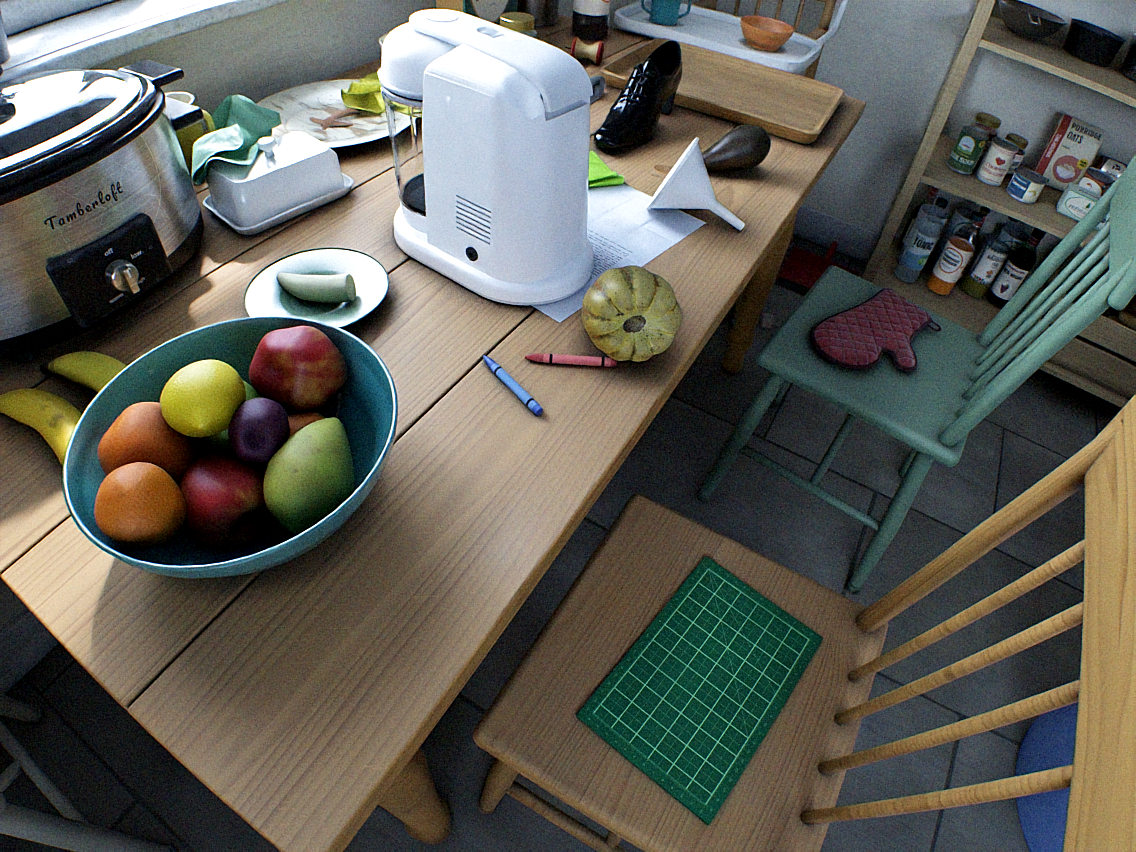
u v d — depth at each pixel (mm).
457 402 582
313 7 1032
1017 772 1072
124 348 594
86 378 533
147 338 606
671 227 816
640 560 828
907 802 486
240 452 427
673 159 952
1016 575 1379
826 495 1242
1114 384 1629
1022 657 1241
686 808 633
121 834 786
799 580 826
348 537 480
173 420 413
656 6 1367
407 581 461
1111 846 276
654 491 1463
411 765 603
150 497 384
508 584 466
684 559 834
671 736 679
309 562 463
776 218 860
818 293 1267
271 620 430
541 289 668
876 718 1144
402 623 439
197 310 639
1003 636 1273
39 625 1037
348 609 442
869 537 1423
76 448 418
